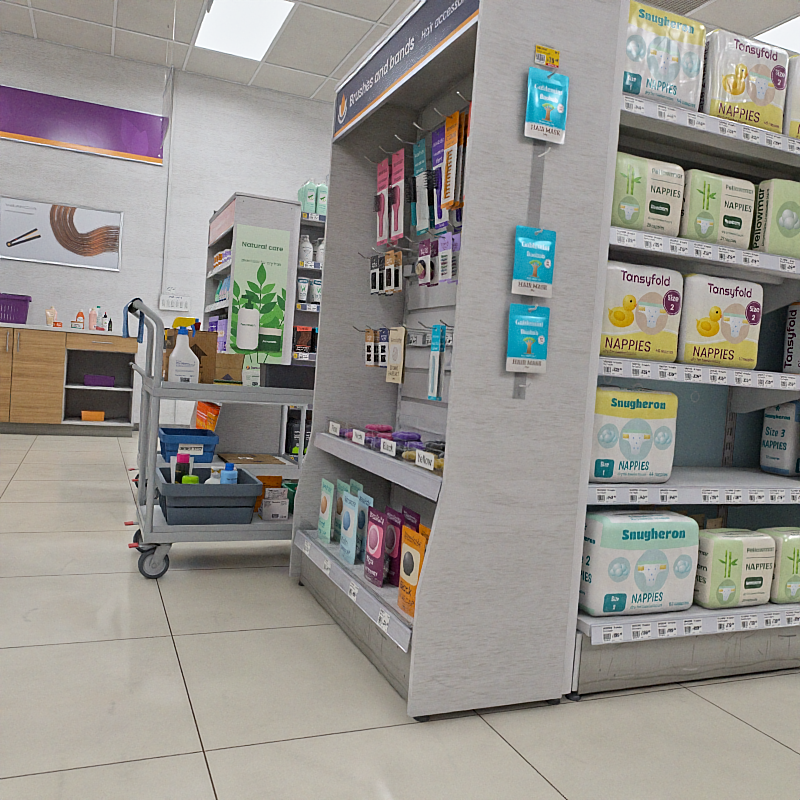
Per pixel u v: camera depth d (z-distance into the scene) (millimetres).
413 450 1955
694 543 1847
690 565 1845
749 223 1951
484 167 1523
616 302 1801
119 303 6577
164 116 5553
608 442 1819
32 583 2288
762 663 1969
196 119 6723
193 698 1606
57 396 5880
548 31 1559
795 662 2018
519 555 1621
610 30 1619
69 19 5773
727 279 1950
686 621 1820
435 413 2292
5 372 5727
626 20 1655
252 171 6949
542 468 1629
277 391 2488
